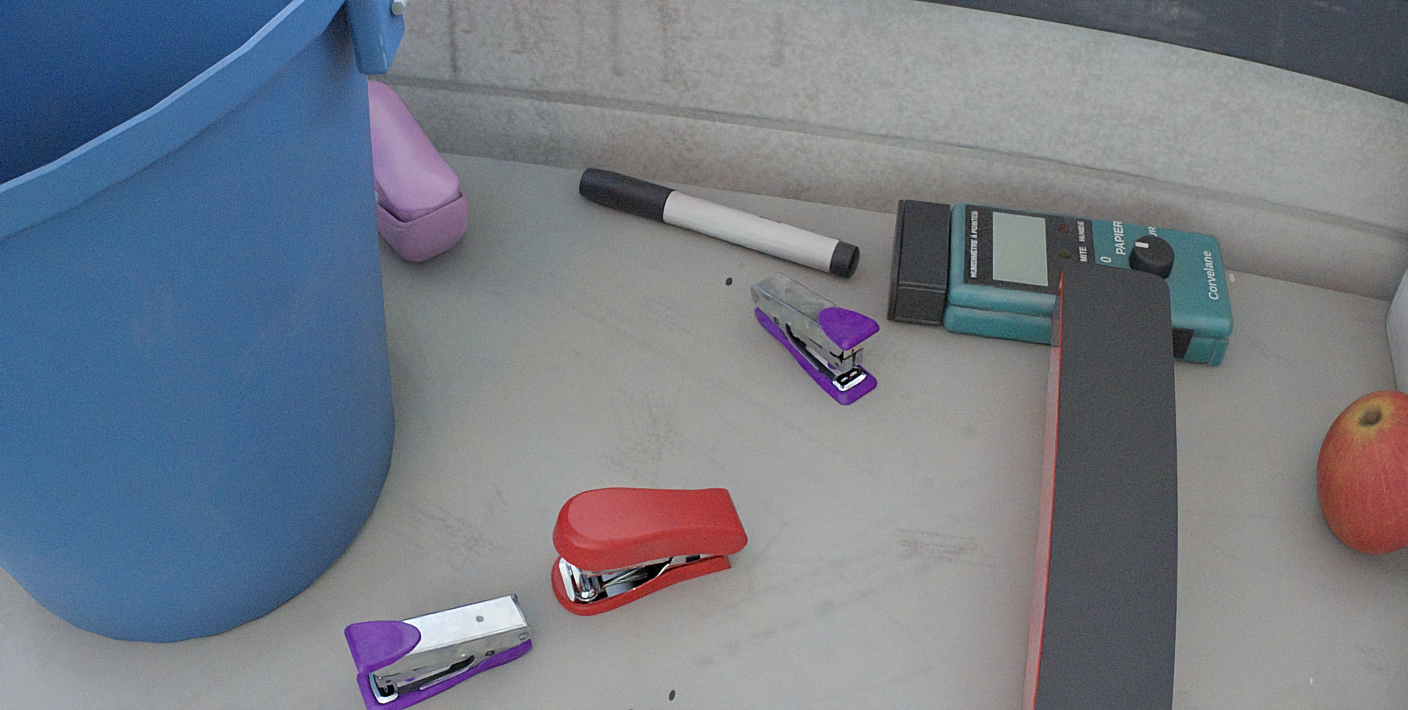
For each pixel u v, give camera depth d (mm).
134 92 495
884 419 508
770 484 488
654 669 432
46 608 444
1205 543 454
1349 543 426
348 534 464
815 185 637
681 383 526
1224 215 577
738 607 449
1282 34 479
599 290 567
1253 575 441
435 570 465
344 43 346
